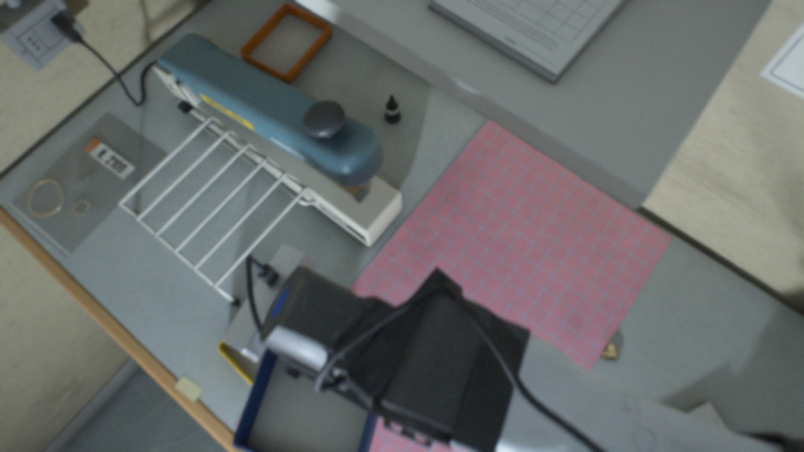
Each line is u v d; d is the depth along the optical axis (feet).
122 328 2.518
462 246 2.650
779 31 1.619
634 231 2.664
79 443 5.024
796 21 1.564
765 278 2.526
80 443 5.024
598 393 0.938
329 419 1.780
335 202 2.519
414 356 0.985
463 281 2.577
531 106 1.113
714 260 2.680
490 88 1.134
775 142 1.928
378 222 2.494
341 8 1.235
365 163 2.078
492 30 1.165
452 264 2.613
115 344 4.788
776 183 2.064
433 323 1.001
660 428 0.907
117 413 5.132
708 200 2.385
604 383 0.949
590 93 1.124
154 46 3.259
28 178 2.858
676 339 2.445
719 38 1.179
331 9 1.260
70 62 2.858
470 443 0.889
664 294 2.533
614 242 2.642
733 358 2.404
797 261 2.303
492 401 0.921
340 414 1.778
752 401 2.327
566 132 1.086
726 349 2.422
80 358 4.471
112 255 2.668
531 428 0.910
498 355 0.858
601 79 1.138
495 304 2.528
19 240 2.712
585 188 2.766
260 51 3.155
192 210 2.761
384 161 2.857
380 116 2.974
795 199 2.060
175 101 3.044
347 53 3.159
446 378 0.944
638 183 1.036
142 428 5.073
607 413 0.918
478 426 0.902
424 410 0.924
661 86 1.128
